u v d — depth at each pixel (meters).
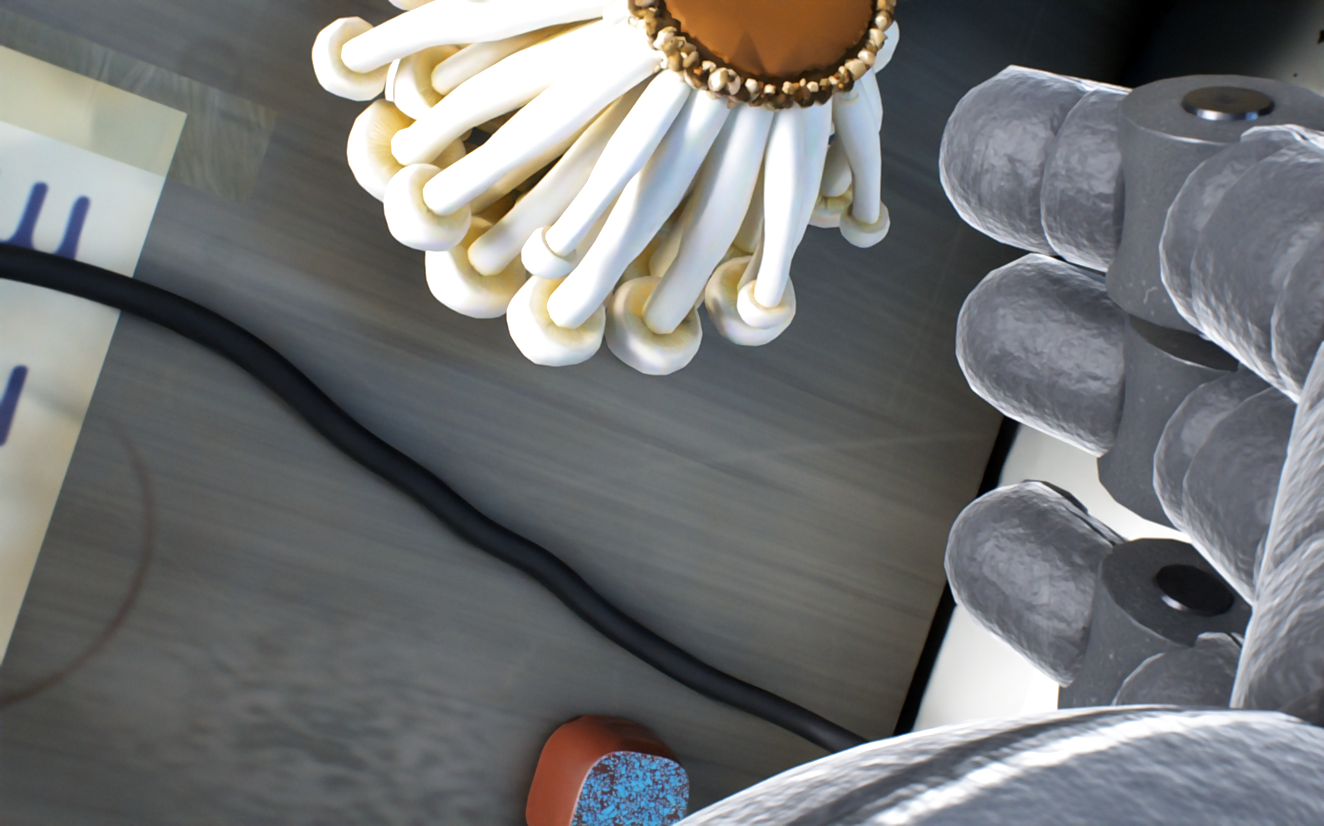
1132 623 0.129
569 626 0.314
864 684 0.350
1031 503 0.143
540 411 0.307
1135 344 0.128
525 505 0.307
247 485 0.282
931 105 0.343
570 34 0.233
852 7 0.237
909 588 0.353
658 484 0.321
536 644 0.311
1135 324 0.129
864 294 0.340
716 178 0.239
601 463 0.314
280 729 0.289
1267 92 0.115
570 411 0.310
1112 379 0.130
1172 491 0.124
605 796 0.300
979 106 0.124
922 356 0.349
